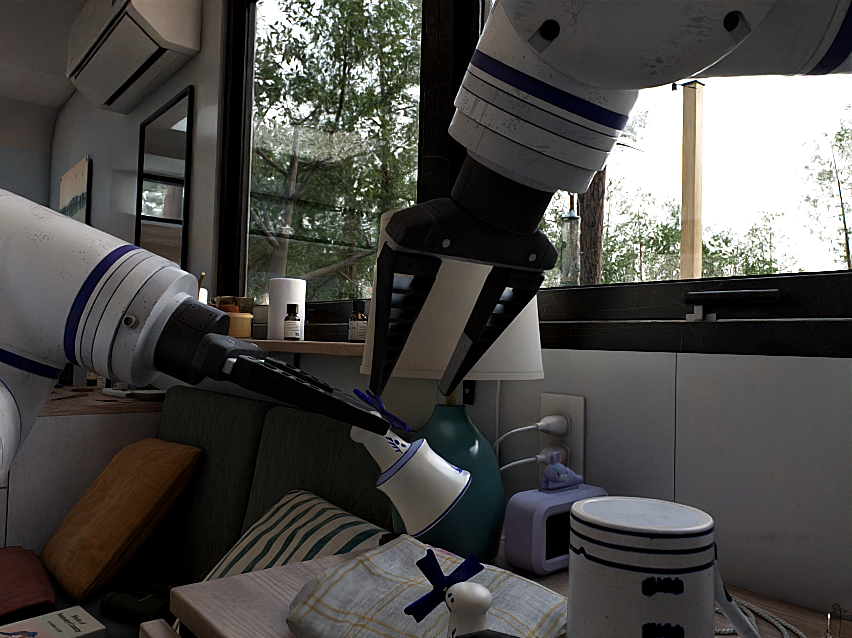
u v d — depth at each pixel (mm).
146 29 1886
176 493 1434
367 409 545
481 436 732
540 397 891
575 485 749
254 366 456
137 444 1618
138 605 1234
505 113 371
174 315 493
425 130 1135
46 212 504
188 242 1953
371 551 593
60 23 2577
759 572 662
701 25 219
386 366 467
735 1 215
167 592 1295
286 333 1210
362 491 1028
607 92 363
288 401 465
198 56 1959
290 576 668
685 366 733
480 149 385
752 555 668
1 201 493
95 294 470
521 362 679
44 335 479
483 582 545
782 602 635
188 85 2014
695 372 724
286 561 919
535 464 893
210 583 643
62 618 1212
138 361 489
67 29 2626
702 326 737
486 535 698
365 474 1035
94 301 469
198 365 459
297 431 1226
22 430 464
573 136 371
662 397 753
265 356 575
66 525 1524
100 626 1189
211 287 1807
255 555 987
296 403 467
